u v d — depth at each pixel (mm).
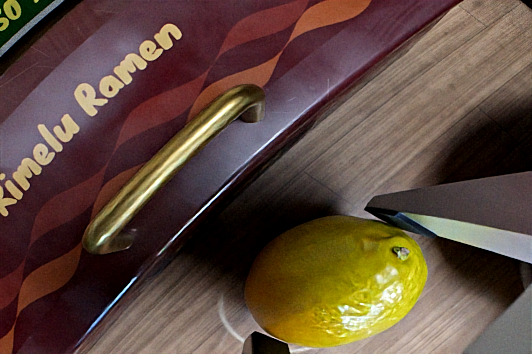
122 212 84
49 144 100
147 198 86
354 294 124
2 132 96
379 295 125
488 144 178
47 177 103
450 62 161
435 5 97
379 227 129
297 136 137
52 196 105
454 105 169
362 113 167
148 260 116
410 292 130
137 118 101
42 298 115
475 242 93
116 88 97
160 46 94
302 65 101
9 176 101
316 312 130
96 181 105
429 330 210
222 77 99
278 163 171
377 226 128
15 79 91
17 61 89
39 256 111
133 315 187
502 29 157
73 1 117
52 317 118
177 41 94
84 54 91
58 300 116
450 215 83
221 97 79
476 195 78
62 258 112
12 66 89
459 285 202
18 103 94
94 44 90
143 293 184
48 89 93
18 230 107
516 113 174
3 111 94
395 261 120
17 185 102
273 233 182
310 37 98
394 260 120
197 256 181
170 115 102
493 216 68
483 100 170
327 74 103
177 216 113
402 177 179
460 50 159
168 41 93
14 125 96
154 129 102
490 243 83
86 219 109
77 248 111
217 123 81
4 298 113
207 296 188
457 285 202
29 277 112
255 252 184
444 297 204
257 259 148
